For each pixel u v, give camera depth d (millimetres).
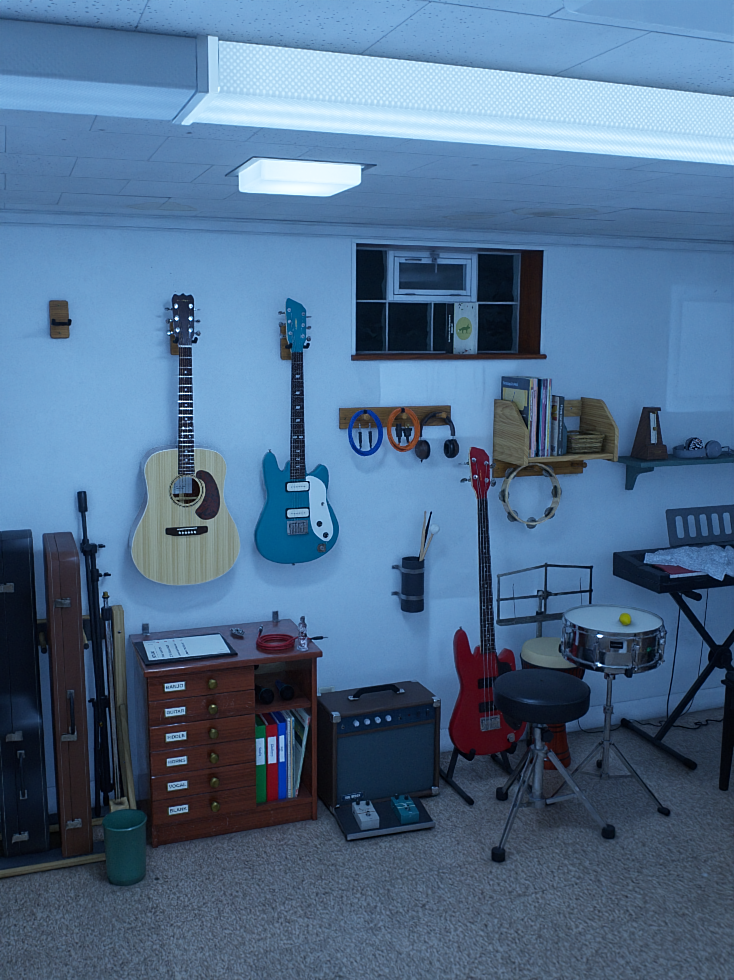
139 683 3430
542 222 3487
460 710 3723
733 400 4361
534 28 1233
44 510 3399
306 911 2977
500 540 4055
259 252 3519
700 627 4133
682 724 4402
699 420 4312
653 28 1225
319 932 2872
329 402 3701
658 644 3536
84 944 2805
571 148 1681
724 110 1567
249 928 2889
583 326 4033
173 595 3608
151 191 2754
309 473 3624
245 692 3338
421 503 3902
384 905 3010
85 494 3412
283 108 1386
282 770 3480
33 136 1951
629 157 2148
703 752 4109
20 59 1201
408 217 3386
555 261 3940
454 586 4013
